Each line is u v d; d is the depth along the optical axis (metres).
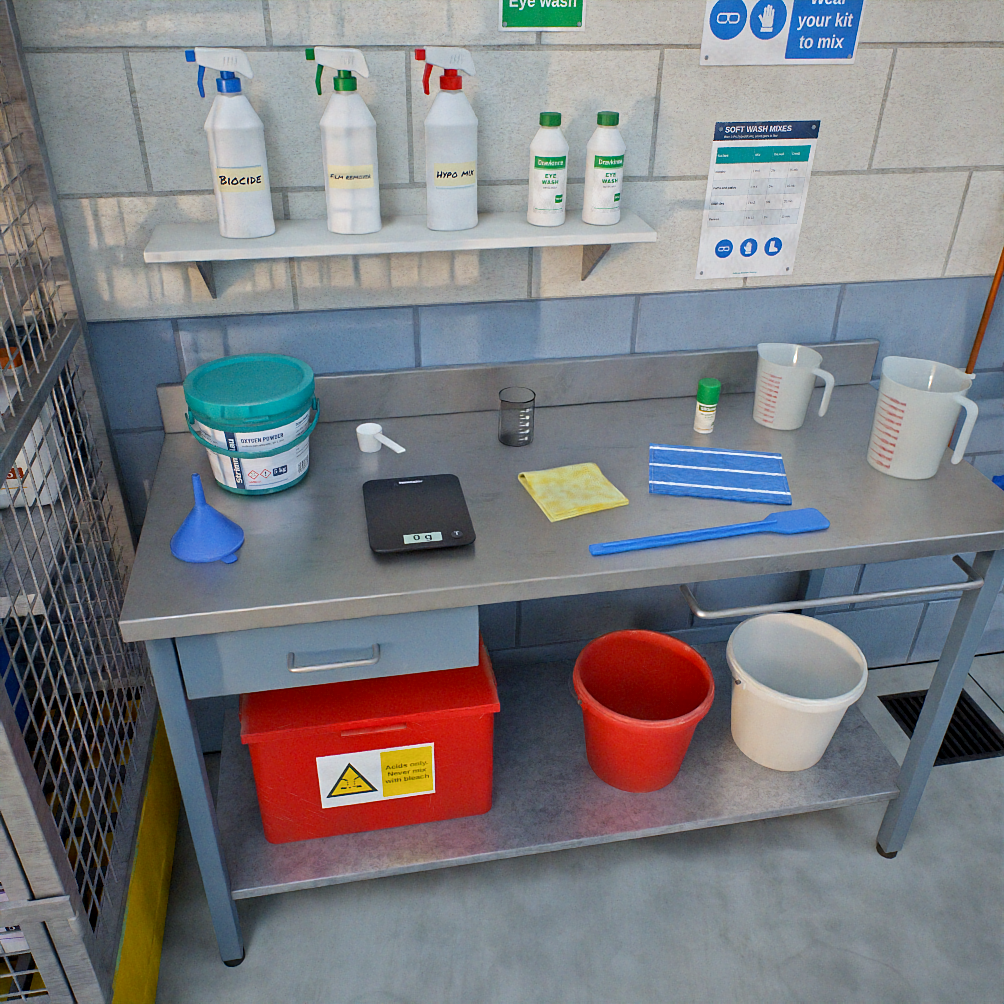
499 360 1.871
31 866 1.249
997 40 1.719
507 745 2.047
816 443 1.796
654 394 1.949
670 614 2.322
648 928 1.893
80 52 1.461
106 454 1.772
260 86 1.530
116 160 1.549
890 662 2.571
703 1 1.589
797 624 2.071
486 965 1.821
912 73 1.722
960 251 1.937
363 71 1.449
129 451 1.824
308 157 1.602
